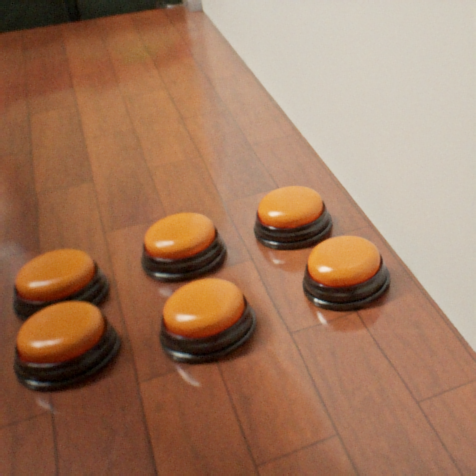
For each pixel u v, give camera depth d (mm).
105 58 1433
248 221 926
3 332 760
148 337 748
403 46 708
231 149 1094
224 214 941
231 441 633
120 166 1058
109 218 941
